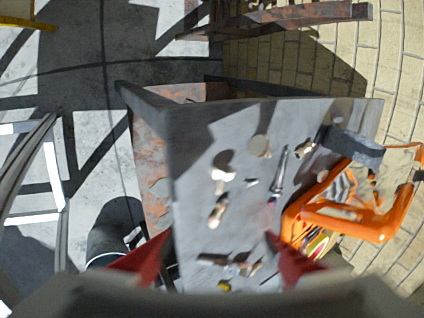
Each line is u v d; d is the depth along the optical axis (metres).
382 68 0.378
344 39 0.444
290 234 0.252
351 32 0.418
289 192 0.255
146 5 0.685
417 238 0.351
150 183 0.816
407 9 0.249
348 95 0.489
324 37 0.495
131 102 0.405
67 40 0.591
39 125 0.506
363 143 0.184
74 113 0.724
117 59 0.730
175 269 1.069
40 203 0.767
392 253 0.423
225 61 0.952
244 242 0.247
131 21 0.688
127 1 0.639
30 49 0.520
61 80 0.643
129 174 0.974
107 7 0.612
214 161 0.164
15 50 0.483
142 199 0.826
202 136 0.148
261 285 0.360
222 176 0.151
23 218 0.623
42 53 0.556
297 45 0.588
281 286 0.471
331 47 0.488
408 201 0.140
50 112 0.666
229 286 0.272
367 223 0.144
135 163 0.746
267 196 0.229
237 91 0.931
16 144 0.622
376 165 0.187
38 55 0.550
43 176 0.738
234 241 0.233
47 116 0.608
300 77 0.618
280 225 0.284
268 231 0.133
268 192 0.226
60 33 0.563
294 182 0.251
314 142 0.239
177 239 0.184
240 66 0.867
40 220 0.672
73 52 0.624
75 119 0.736
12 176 0.255
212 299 0.051
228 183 0.184
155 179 0.821
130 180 0.989
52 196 0.792
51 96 0.645
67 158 0.776
